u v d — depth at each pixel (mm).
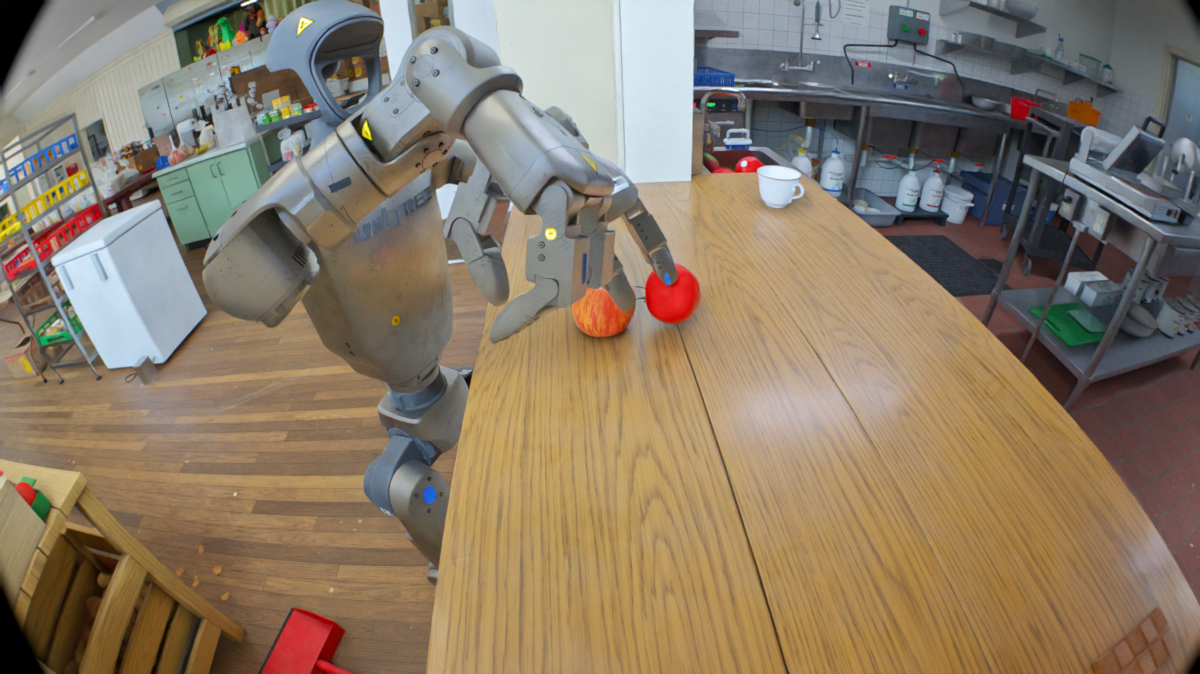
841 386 489
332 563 1213
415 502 636
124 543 658
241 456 1540
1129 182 1132
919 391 473
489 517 378
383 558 1242
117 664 586
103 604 566
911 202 2998
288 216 247
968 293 2305
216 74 5543
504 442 447
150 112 5539
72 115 1532
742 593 315
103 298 1715
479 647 287
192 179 3065
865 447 418
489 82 240
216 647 924
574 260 237
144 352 1954
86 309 1726
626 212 497
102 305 1737
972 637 255
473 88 237
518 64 939
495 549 353
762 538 352
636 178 1047
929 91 3005
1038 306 1747
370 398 1818
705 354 544
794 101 2650
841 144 3306
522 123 228
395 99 253
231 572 1136
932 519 345
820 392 484
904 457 403
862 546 335
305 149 3615
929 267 2543
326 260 456
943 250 2737
